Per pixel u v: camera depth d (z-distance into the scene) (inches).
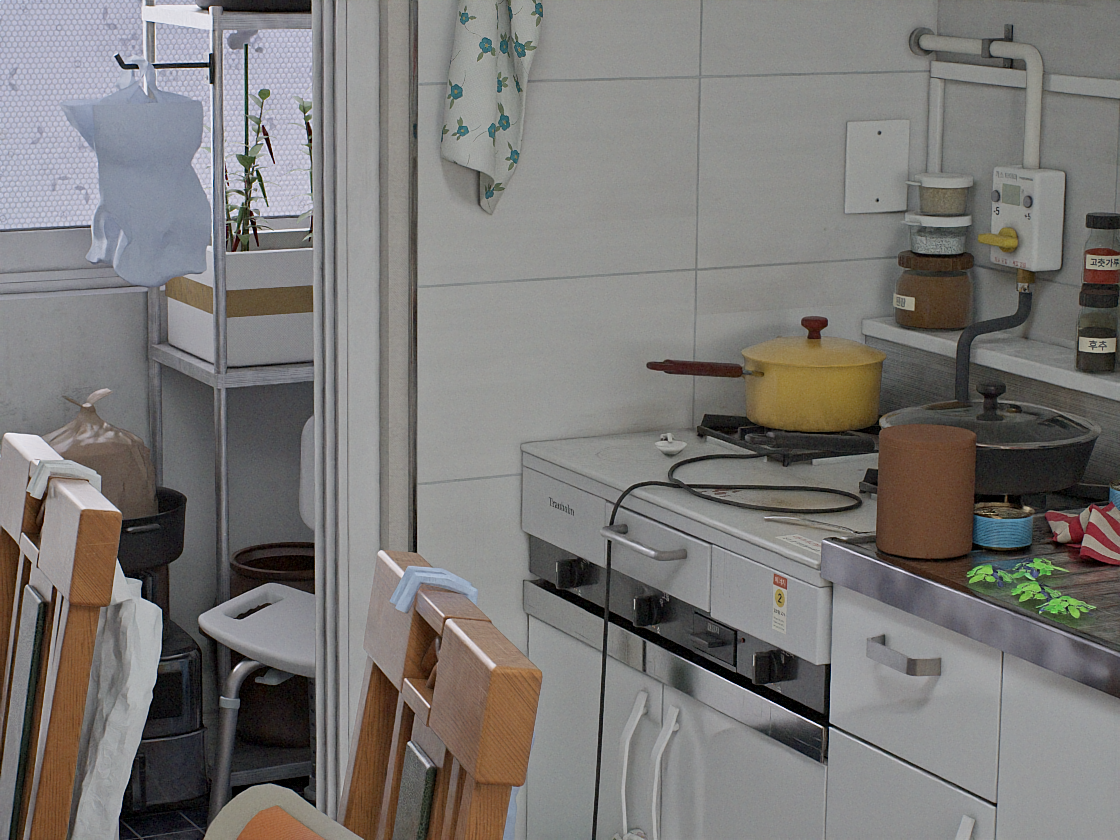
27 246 189.49
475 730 85.43
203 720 196.71
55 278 190.49
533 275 139.68
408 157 135.74
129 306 190.68
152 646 110.90
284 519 198.80
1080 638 101.48
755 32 143.23
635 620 130.14
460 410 139.08
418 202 136.05
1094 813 102.40
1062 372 134.18
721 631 125.23
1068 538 116.15
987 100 144.92
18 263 189.40
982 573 109.91
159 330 190.96
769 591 120.54
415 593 93.63
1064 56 139.01
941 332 144.85
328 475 139.42
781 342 139.62
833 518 124.69
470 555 140.75
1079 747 102.89
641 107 140.89
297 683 187.79
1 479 118.36
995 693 107.28
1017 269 141.34
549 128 138.68
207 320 183.46
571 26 138.27
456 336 138.26
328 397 138.69
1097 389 131.91
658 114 141.41
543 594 140.32
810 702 119.18
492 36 133.17
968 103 146.40
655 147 141.66
